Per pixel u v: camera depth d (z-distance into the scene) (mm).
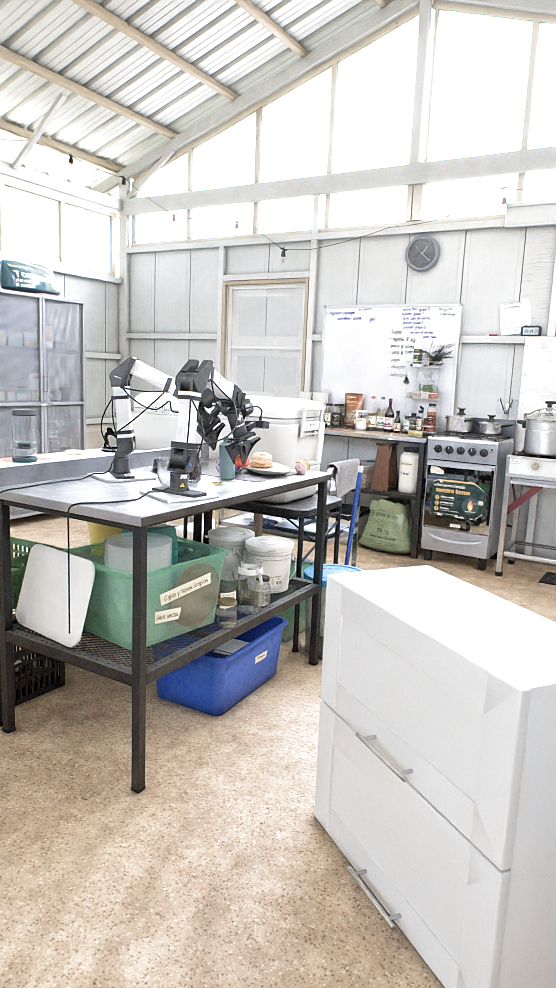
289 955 1573
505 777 1306
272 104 6303
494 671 1341
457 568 4868
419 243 5302
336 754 1941
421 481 4981
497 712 1321
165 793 2153
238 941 1606
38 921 1639
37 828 1967
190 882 1784
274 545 2928
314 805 2124
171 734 2502
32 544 2838
